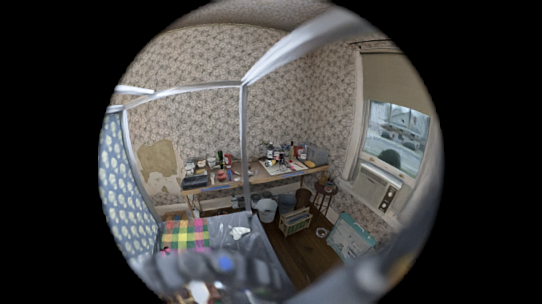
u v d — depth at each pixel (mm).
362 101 1016
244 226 721
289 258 1212
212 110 1344
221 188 1162
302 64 1473
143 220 423
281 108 1675
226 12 598
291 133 1902
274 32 1102
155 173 1292
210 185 1127
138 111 877
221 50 1030
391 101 693
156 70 777
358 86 995
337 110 1394
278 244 1397
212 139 1491
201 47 906
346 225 1095
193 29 702
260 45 1159
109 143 215
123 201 290
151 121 1032
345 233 1141
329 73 1315
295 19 798
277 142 1875
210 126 1415
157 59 703
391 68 543
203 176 1203
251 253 556
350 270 58
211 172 1349
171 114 1136
